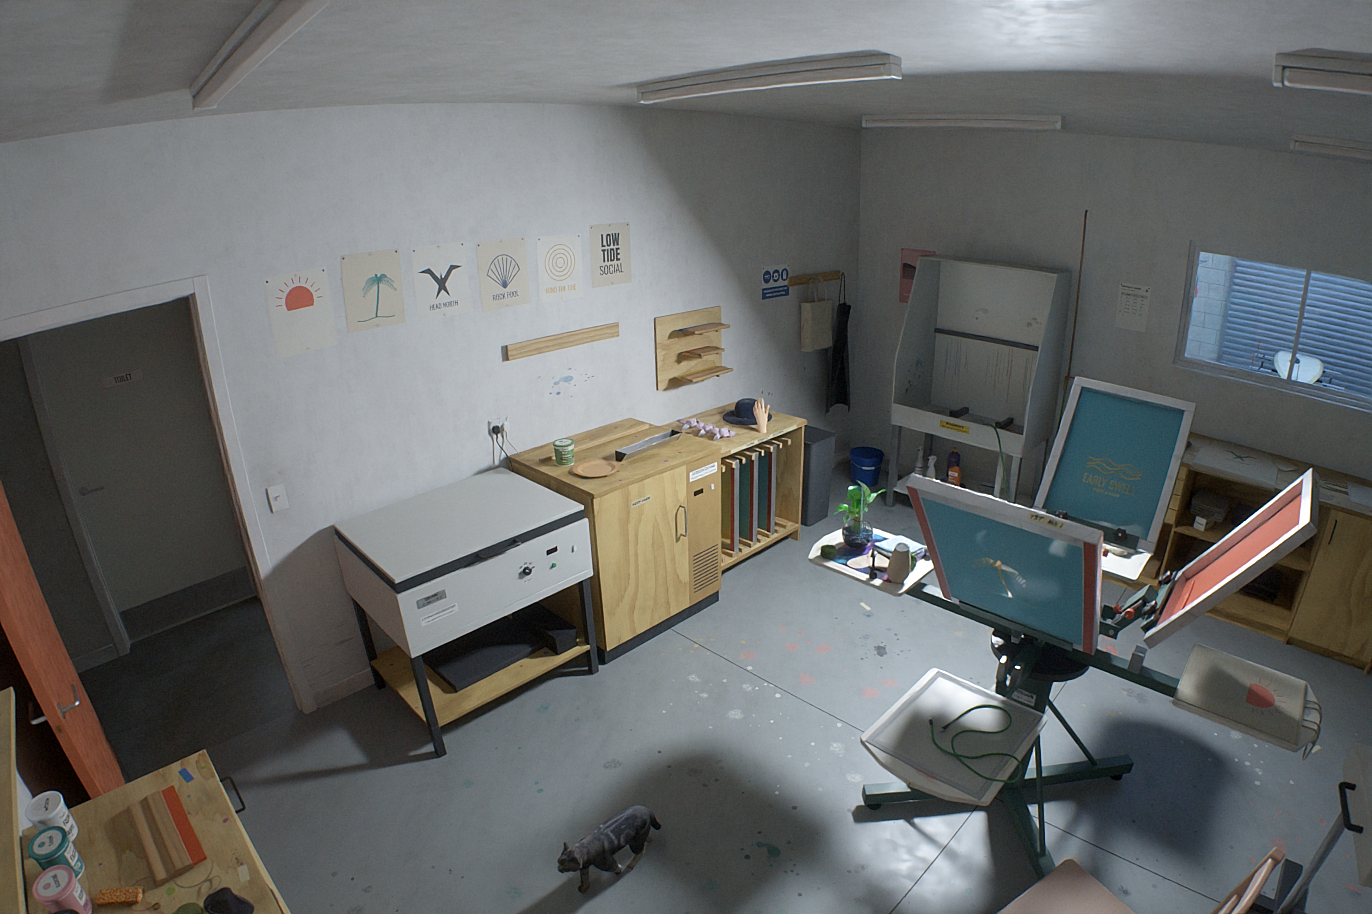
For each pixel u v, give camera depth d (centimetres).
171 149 219.3
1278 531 177.2
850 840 258.6
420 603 273.2
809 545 481.3
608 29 177.1
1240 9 109.7
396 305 308.1
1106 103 266.1
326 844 250.2
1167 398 251.8
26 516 300.6
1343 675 314.8
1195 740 288.7
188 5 103.5
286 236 263.1
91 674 335.0
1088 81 221.0
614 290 396.1
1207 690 197.2
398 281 305.4
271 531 291.5
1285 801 246.0
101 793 176.8
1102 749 291.5
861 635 385.1
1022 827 246.3
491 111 311.8
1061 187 429.6
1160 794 262.4
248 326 262.3
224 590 403.9
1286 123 230.9
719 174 427.7
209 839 146.7
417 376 325.7
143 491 354.1
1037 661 234.4
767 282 486.6
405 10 137.2
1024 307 471.0
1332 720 285.3
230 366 261.1
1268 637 354.8
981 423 503.5
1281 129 248.6
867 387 589.9
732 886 241.0
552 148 341.5
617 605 357.3
